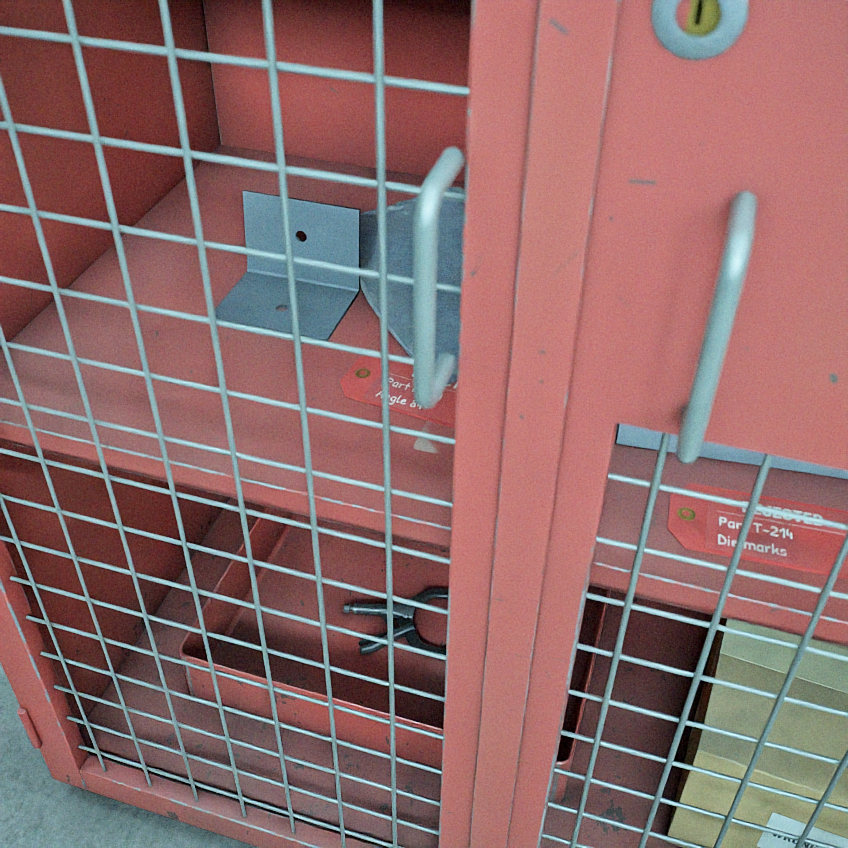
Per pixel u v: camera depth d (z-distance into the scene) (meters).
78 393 0.731
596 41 0.377
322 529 0.636
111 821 1.002
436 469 0.673
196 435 0.697
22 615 0.823
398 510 0.644
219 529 1.226
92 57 0.808
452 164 0.418
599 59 0.381
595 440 0.505
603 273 0.443
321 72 0.436
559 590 0.586
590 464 0.517
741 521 0.638
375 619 1.119
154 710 1.032
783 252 0.411
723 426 0.476
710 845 0.905
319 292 0.829
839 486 0.664
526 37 0.388
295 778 0.976
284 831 0.924
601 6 0.369
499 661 0.641
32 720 0.929
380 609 1.116
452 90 0.422
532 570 0.577
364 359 0.764
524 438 0.515
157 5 0.882
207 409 0.719
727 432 0.477
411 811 0.951
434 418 0.712
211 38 0.973
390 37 0.917
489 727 0.693
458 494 0.561
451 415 0.715
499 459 0.534
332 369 0.756
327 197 0.960
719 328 0.391
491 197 0.437
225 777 0.976
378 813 0.858
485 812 0.769
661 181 0.408
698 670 0.603
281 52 0.960
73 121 0.801
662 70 0.380
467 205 0.443
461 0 0.876
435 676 1.062
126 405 0.721
